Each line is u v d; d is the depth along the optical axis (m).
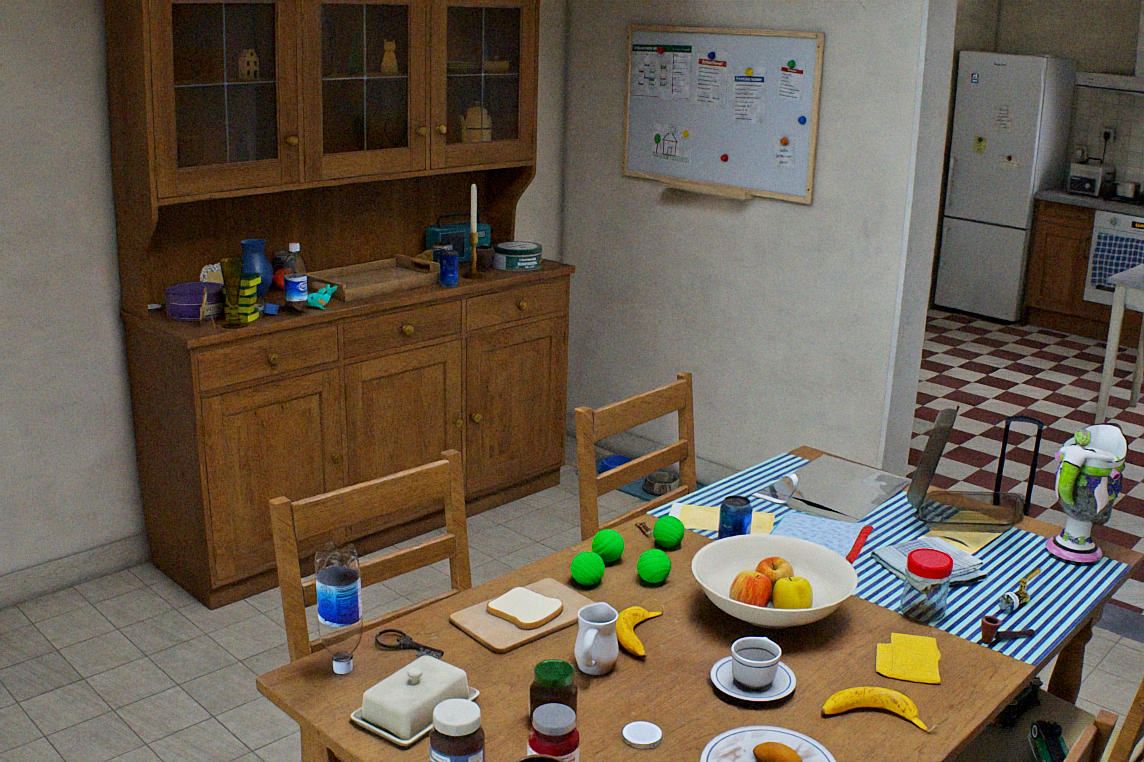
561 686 1.641
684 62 4.166
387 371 3.711
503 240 4.430
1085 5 6.991
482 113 3.998
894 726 1.684
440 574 3.752
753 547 2.125
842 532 2.341
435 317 3.806
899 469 4.056
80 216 3.291
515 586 2.103
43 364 3.316
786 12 3.821
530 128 4.172
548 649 1.891
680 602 2.060
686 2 4.112
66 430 3.423
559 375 4.327
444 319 3.837
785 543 2.122
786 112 3.901
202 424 3.244
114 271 3.418
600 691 1.772
